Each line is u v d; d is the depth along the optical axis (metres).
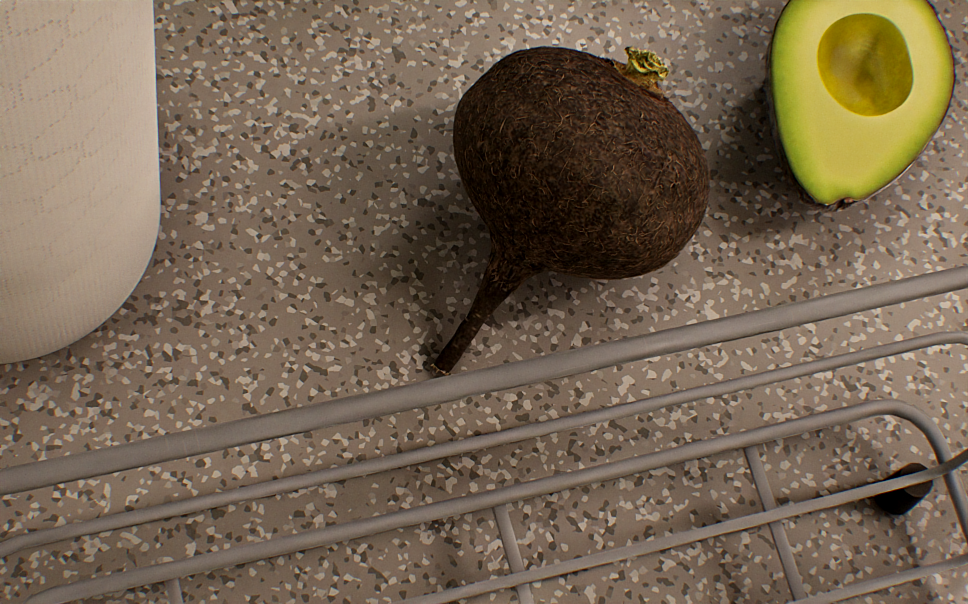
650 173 0.513
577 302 0.576
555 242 0.522
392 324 0.562
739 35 0.628
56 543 0.517
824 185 0.572
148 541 0.522
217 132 0.580
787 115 0.579
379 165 0.584
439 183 0.585
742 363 0.576
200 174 0.573
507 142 0.513
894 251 0.602
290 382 0.549
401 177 0.584
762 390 0.573
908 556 0.558
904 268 0.600
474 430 0.552
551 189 0.509
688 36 0.624
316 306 0.561
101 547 0.519
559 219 0.514
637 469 0.530
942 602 0.554
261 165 0.577
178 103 0.582
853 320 0.589
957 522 0.565
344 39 0.602
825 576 0.551
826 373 0.580
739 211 0.599
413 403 0.421
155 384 0.542
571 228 0.515
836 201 0.571
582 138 0.507
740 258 0.592
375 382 0.554
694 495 0.555
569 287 0.577
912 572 0.531
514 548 0.518
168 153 0.574
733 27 0.629
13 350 0.527
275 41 0.597
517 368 0.427
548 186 0.509
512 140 0.512
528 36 0.614
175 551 0.522
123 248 0.517
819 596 0.524
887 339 0.588
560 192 0.509
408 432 0.549
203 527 0.526
